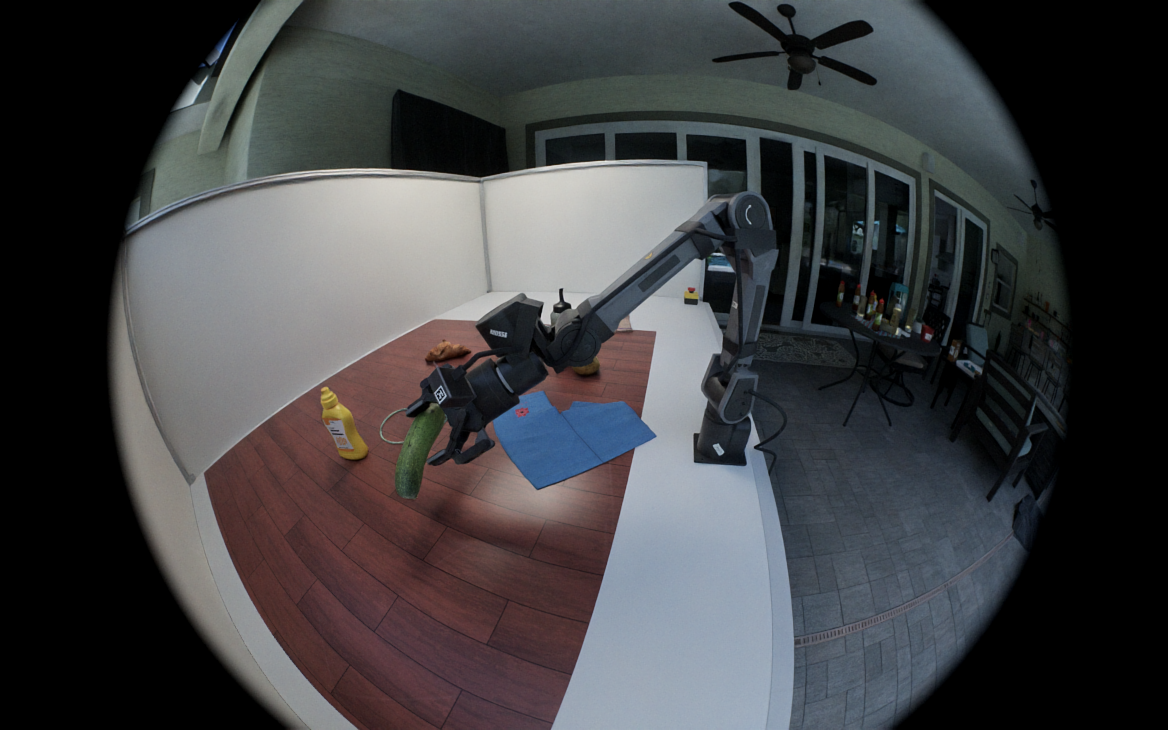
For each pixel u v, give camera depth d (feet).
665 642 0.710
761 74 6.203
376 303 3.313
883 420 4.944
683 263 1.132
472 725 0.346
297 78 1.974
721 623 0.741
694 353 2.976
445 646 0.644
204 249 0.848
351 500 1.222
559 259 5.403
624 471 1.579
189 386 0.807
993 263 4.455
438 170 6.859
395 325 3.700
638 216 4.728
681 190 4.355
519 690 0.527
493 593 0.908
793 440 5.008
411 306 3.974
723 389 1.439
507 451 1.729
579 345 1.197
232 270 1.253
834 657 1.227
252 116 1.492
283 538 0.808
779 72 5.653
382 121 4.936
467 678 0.536
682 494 1.398
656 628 0.770
